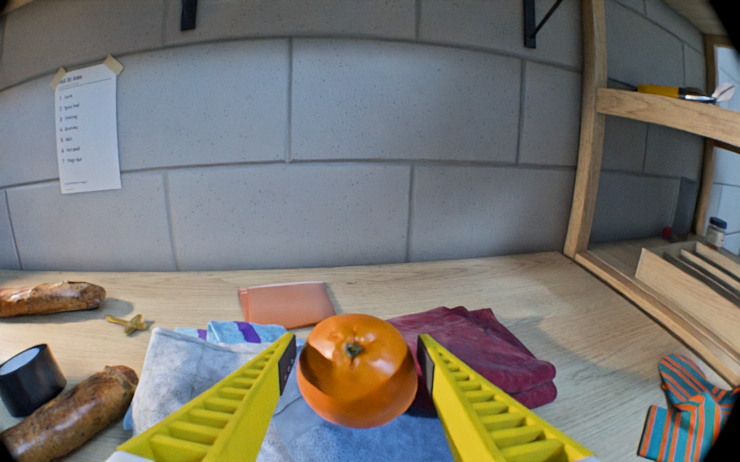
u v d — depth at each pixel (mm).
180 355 290
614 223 751
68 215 538
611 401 313
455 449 98
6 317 378
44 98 460
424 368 156
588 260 660
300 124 572
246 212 602
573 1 564
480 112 613
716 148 717
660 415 265
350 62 552
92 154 516
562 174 681
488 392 107
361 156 605
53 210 528
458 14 550
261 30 512
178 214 581
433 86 586
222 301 527
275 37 520
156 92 511
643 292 521
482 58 581
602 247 723
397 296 561
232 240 612
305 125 574
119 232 570
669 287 485
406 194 638
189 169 562
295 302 521
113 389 284
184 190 571
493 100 609
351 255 657
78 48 449
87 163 518
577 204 685
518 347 402
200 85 523
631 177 721
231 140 560
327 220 630
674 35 619
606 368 368
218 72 521
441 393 124
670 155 729
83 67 464
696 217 814
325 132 583
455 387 113
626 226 764
